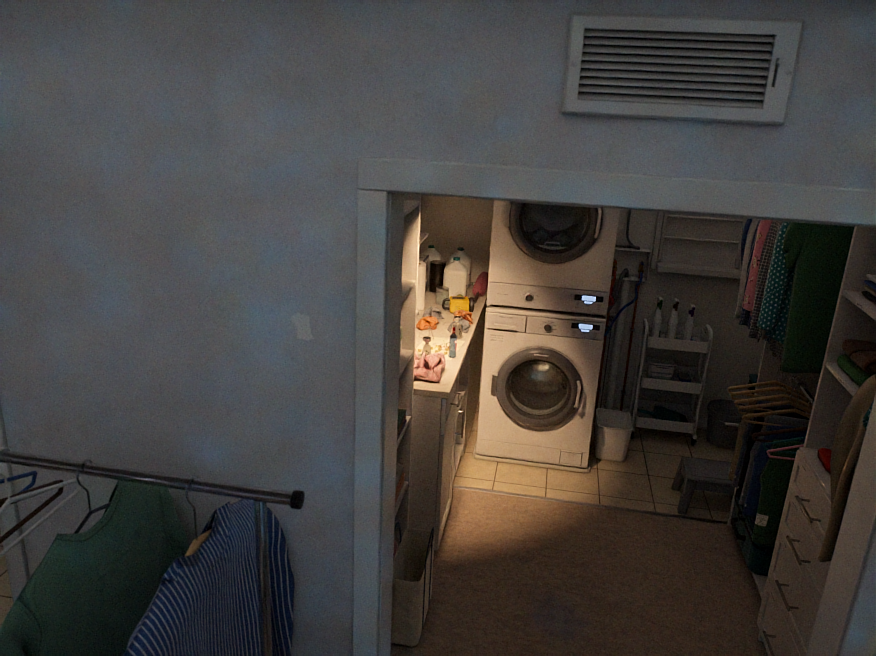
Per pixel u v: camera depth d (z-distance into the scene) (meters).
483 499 4.061
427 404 3.262
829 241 2.653
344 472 1.543
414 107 1.280
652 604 3.288
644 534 3.803
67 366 1.594
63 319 1.557
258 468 1.582
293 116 1.326
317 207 1.372
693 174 1.228
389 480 1.591
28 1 1.353
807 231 2.666
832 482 2.123
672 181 1.225
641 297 4.831
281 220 1.393
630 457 4.591
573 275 4.044
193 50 1.323
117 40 1.344
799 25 1.113
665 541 3.752
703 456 4.642
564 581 3.417
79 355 1.578
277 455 1.562
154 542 1.512
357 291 1.395
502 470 4.373
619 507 4.033
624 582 3.427
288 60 1.296
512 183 1.277
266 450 1.563
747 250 3.274
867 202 1.179
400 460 3.354
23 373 1.622
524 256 4.063
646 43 1.166
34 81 1.400
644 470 4.441
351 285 1.408
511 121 1.257
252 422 1.548
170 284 1.482
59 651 1.228
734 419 4.656
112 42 1.347
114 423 1.617
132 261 1.482
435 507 3.422
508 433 4.420
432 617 3.152
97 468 1.275
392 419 1.557
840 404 2.715
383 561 1.614
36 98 1.410
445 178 1.296
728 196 1.216
